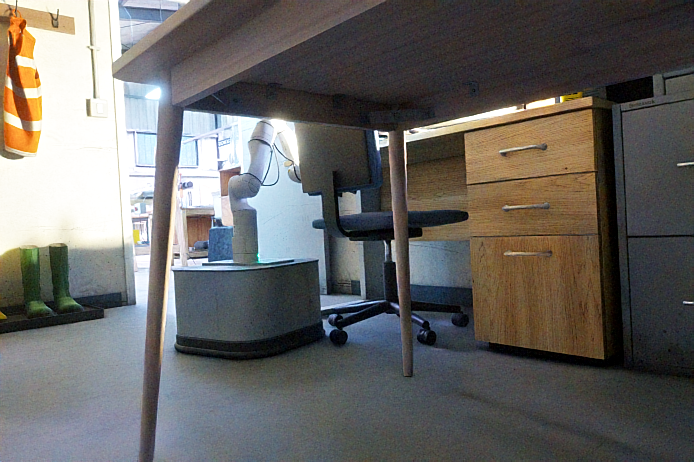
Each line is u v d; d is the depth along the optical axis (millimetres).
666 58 878
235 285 1742
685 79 1417
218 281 1769
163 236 947
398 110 1269
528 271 1548
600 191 1407
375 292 2671
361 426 1117
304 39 646
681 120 1290
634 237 1391
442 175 2409
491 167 1623
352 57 929
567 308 1466
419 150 2087
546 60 1014
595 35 861
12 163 2848
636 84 1746
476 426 1083
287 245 3455
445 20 779
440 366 1534
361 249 2632
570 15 786
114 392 1456
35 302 2710
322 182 1906
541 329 1527
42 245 2934
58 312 2743
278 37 686
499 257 1618
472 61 993
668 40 875
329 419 1167
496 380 1376
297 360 1692
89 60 3124
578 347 1449
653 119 1335
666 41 877
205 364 1706
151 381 955
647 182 1353
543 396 1237
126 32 14958
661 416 1082
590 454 932
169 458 1012
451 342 1819
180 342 1891
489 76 1108
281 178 3466
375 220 1801
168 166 943
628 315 1404
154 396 960
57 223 2987
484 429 1066
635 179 1374
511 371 1447
